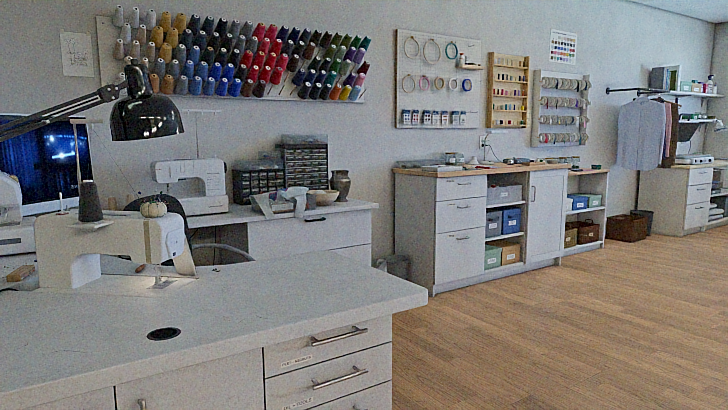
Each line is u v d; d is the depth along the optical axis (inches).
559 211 168.75
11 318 47.87
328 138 137.90
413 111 151.27
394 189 153.02
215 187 107.54
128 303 51.93
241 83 121.81
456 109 161.97
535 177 159.37
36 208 90.44
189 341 42.53
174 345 41.74
